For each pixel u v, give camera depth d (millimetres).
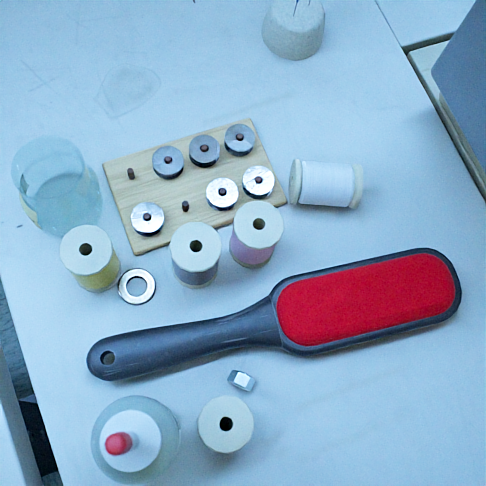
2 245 369
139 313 365
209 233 339
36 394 344
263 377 361
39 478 359
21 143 392
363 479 348
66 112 403
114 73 417
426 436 359
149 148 395
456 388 371
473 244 404
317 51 441
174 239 335
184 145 398
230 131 395
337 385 364
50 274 367
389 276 367
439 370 373
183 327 347
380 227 401
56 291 364
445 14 466
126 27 430
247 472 342
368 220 401
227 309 372
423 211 408
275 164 407
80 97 408
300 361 366
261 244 340
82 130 400
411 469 352
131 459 245
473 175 426
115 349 338
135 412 253
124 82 415
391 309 360
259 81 427
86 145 397
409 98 436
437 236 403
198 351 344
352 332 355
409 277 368
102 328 360
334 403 360
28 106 402
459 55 356
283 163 408
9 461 330
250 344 351
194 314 369
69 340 355
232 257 382
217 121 413
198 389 354
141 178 387
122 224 382
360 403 362
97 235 331
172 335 344
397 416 362
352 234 397
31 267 367
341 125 422
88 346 356
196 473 339
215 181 382
